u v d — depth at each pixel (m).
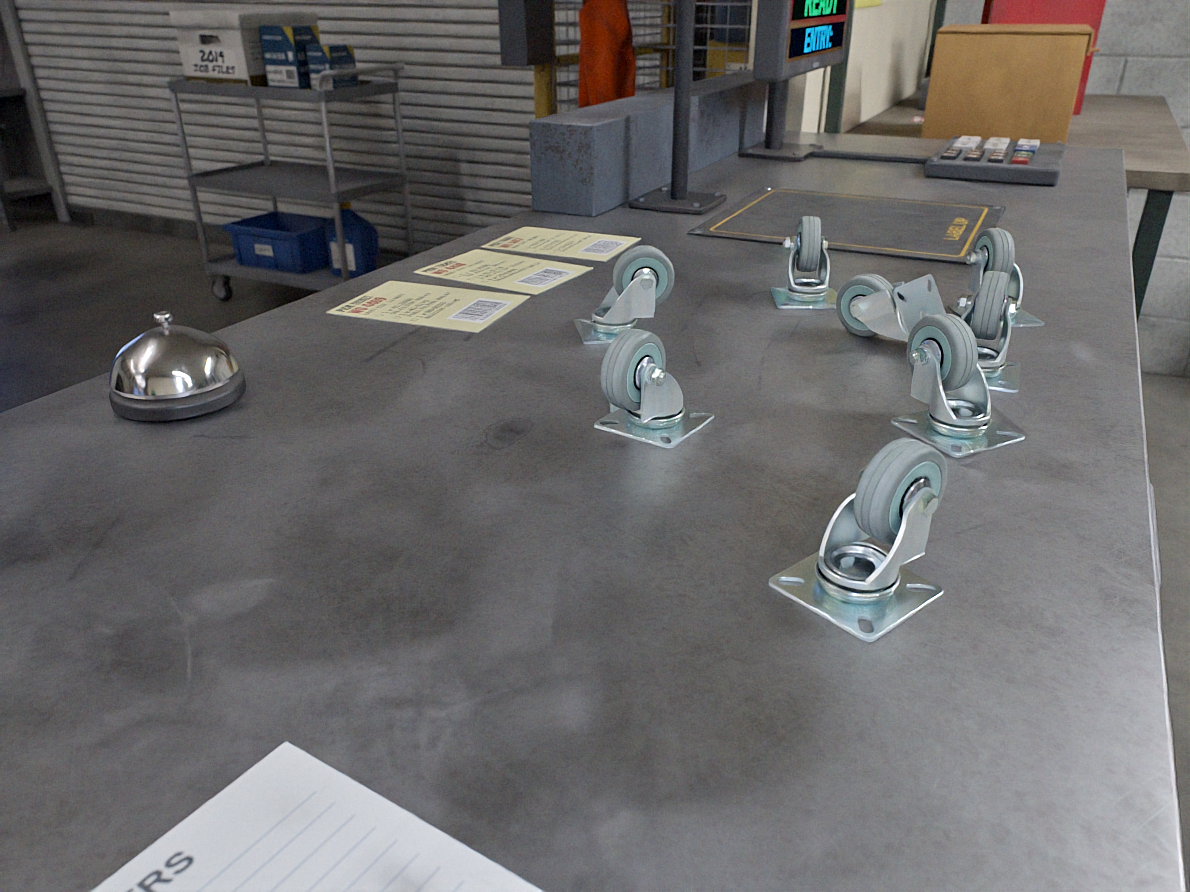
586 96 2.406
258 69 3.436
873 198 1.236
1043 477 0.541
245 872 0.290
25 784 0.334
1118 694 0.376
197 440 0.583
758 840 0.311
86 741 0.352
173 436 0.588
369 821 0.307
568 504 0.512
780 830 0.315
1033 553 0.468
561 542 0.477
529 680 0.382
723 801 0.326
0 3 4.762
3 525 0.492
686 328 0.776
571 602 0.430
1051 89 1.788
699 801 0.326
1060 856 0.306
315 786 0.320
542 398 0.644
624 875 0.299
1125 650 0.401
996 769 0.340
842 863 0.303
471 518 0.498
